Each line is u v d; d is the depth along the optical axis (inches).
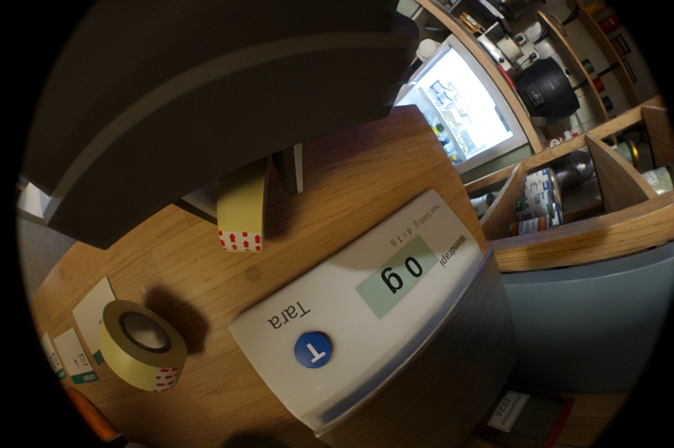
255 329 3.42
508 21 19.14
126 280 2.75
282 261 4.78
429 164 7.88
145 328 2.38
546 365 5.25
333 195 5.76
